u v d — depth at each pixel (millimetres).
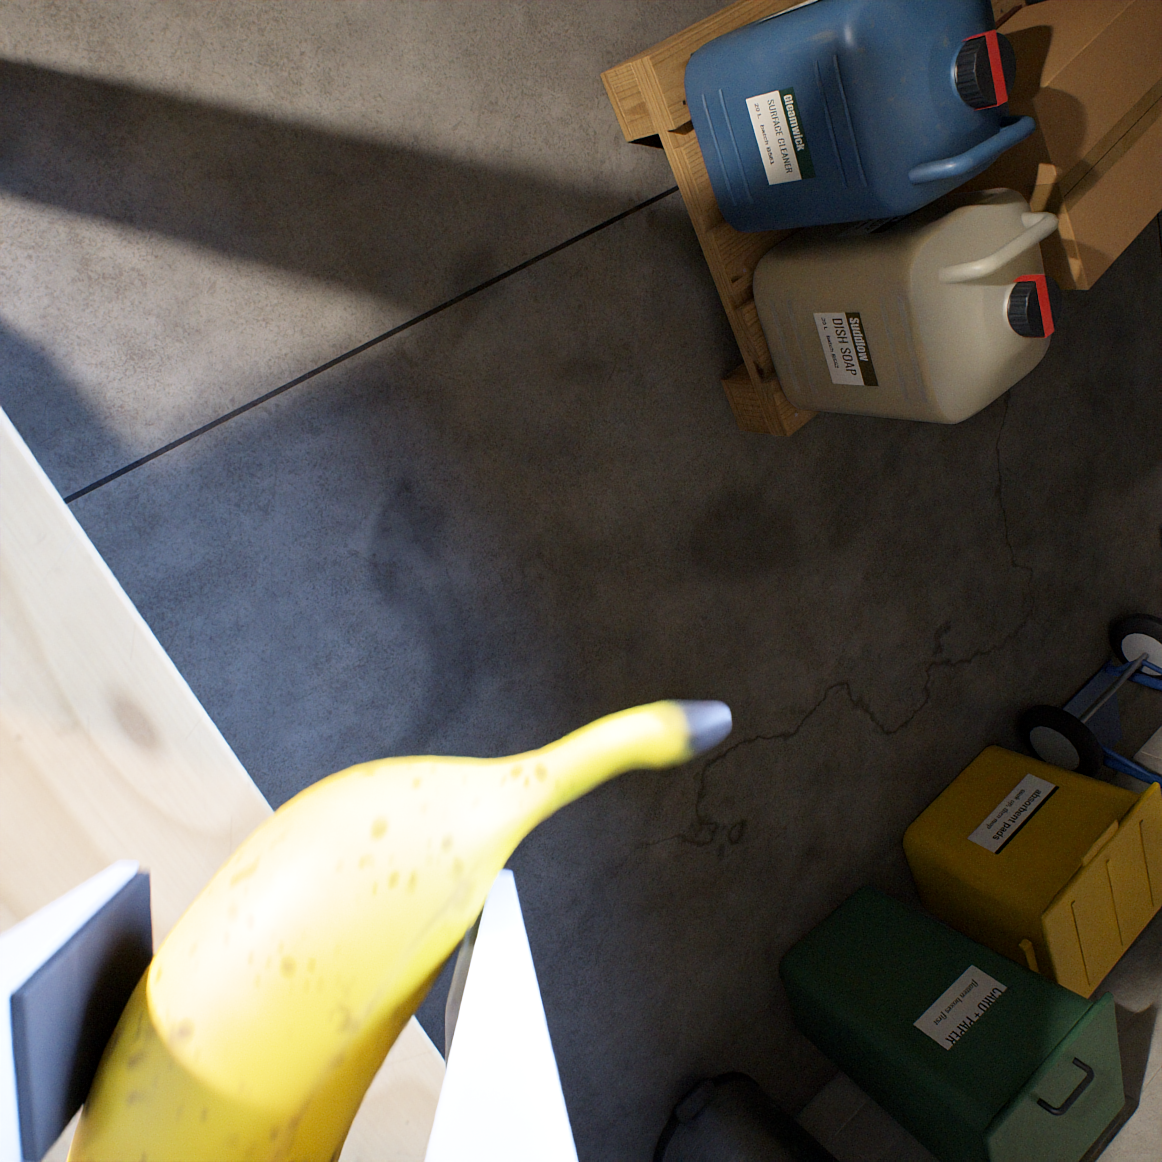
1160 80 1441
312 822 119
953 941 1892
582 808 1640
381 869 115
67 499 1131
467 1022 102
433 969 121
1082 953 1914
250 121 1153
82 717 361
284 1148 114
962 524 2037
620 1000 1781
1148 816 1952
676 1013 1869
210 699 1268
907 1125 1821
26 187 1047
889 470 1880
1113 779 2611
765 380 1529
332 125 1204
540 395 1438
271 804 1342
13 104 1025
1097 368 2189
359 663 1370
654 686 1671
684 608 1671
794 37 1135
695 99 1302
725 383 1605
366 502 1328
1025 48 1444
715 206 1394
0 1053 106
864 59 1082
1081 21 1412
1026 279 1215
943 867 2050
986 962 1825
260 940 113
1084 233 1414
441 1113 88
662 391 1555
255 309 1200
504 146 1330
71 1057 117
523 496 1457
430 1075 481
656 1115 1899
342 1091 117
